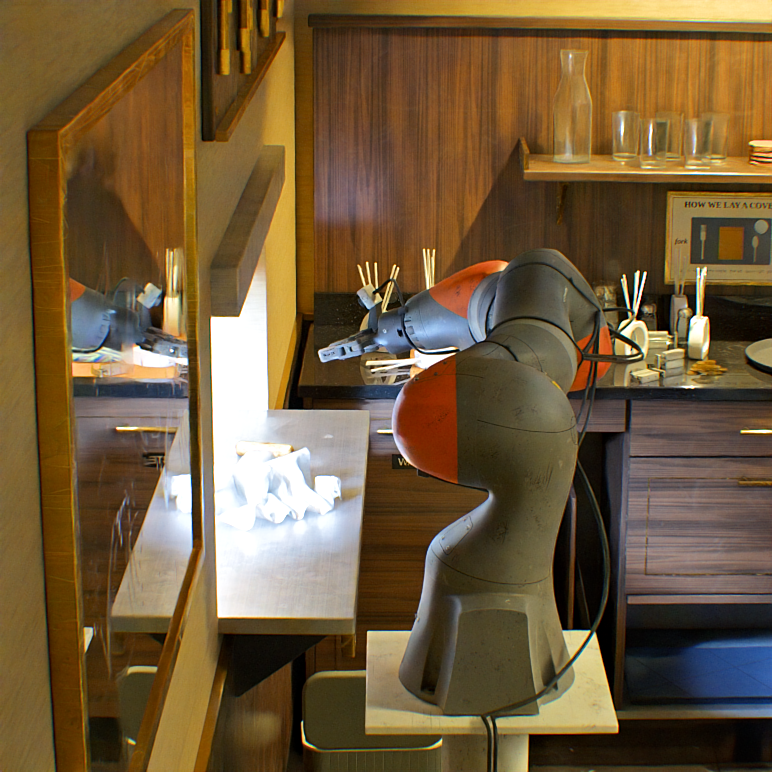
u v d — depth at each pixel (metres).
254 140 3.725
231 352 4.090
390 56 4.939
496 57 4.937
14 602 1.465
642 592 4.725
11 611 1.454
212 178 2.938
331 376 4.648
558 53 4.933
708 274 5.061
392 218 5.043
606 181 4.771
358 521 3.474
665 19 4.894
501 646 2.713
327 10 4.951
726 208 5.017
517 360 2.861
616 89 4.954
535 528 2.734
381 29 4.923
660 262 5.064
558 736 4.886
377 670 2.888
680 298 4.996
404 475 4.657
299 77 4.995
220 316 2.944
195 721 2.730
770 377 4.651
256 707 3.647
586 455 5.195
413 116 4.977
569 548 4.760
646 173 4.765
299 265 5.116
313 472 3.728
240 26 3.091
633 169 4.797
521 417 2.688
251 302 4.064
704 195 5.010
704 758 4.823
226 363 4.096
